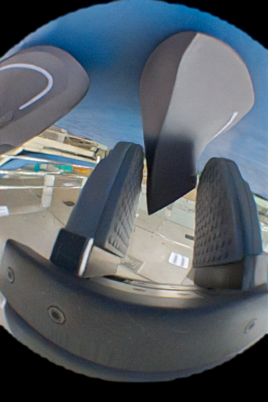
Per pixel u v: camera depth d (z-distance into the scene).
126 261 2.481
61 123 0.217
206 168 0.061
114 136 0.261
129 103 0.096
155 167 0.055
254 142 0.072
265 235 1.821
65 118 0.173
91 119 0.163
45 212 3.201
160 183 0.056
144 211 6.840
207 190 0.057
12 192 3.204
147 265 2.564
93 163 1.828
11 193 3.099
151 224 5.239
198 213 0.063
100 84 0.070
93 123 0.184
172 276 2.312
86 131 0.269
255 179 0.165
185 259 3.089
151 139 0.057
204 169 0.062
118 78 0.061
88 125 0.204
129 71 0.052
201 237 0.053
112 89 0.076
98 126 0.199
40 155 1.013
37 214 2.880
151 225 5.127
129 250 2.995
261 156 0.084
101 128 0.210
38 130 0.051
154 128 0.053
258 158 0.092
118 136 0.251
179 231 5.233
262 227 1.755
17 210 2.484
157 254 3.121
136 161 0.052
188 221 5.983
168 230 5.051
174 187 0.058
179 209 6.161
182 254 3.361
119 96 0.086
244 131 0.067
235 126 0.069
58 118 0.056
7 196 2.770
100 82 0.067
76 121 0.186
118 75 0.057
